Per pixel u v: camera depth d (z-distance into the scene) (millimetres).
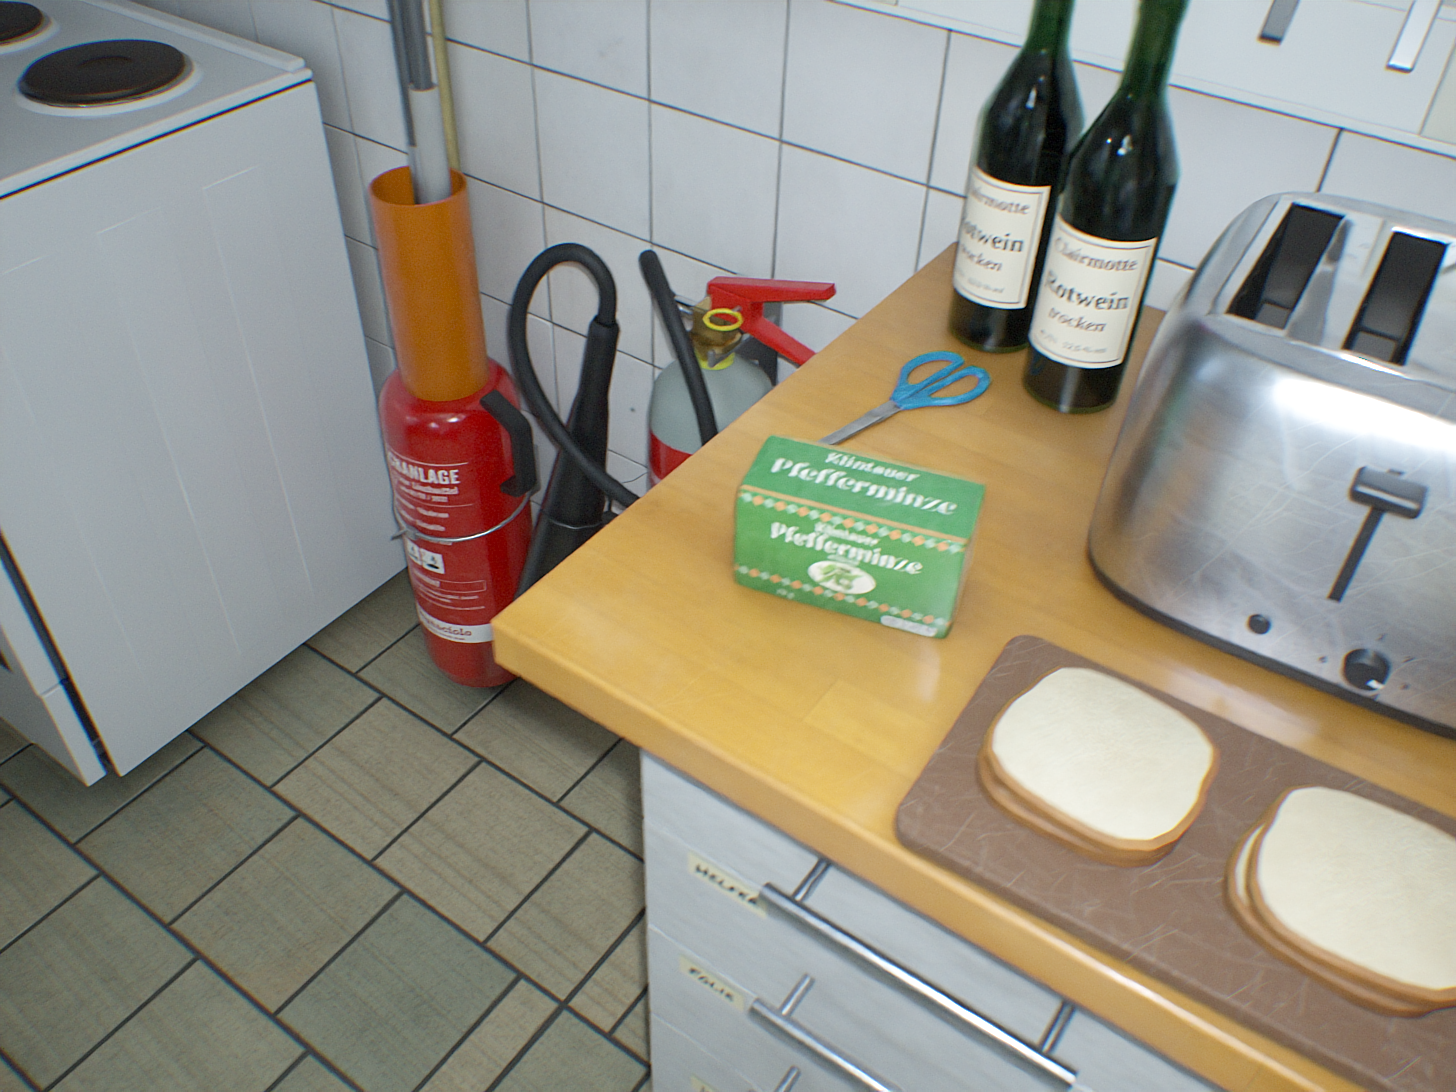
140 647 1619
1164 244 1014
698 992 956
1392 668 672
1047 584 778
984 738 653
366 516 1889
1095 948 586
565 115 1328
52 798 1691
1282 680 720
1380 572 645
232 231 1479
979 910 608
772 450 748
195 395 1531
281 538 1757
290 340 1623
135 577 1566
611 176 1337
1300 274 795
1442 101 794
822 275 1242
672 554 791
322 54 1510
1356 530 640
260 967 1511
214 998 1478
